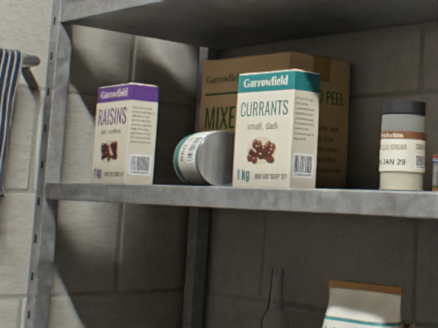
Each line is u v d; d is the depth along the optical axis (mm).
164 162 2268
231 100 1908
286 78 1602
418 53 1864
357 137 1949
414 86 1859
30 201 2021
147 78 2250
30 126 2032
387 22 1865
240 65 1905
